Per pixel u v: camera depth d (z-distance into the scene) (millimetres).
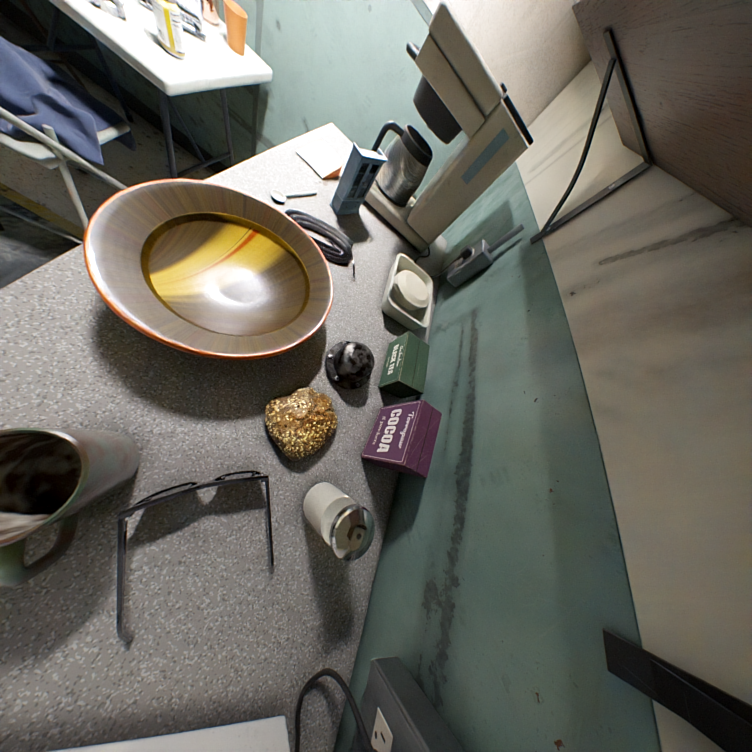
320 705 239
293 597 259
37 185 806
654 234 238
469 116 394
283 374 338
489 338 396
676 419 161
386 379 418
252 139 1085
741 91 121
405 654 235
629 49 197
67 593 168
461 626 208
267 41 772
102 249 202
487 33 627
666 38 151
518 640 170
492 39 634
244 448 279
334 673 224
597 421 204
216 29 698
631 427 181
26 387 187
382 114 871
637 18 166
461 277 565
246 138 1089
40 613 157
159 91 644
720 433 139
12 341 189
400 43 695
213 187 287
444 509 296
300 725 224
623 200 294
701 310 177
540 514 205
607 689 125
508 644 174
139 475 216
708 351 162
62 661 156
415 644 232
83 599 172
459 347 460
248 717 204
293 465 308
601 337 238
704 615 112
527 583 186
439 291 694
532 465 234
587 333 253
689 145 190
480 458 292
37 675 148
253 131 1052
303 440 292
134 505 189
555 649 152
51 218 807
